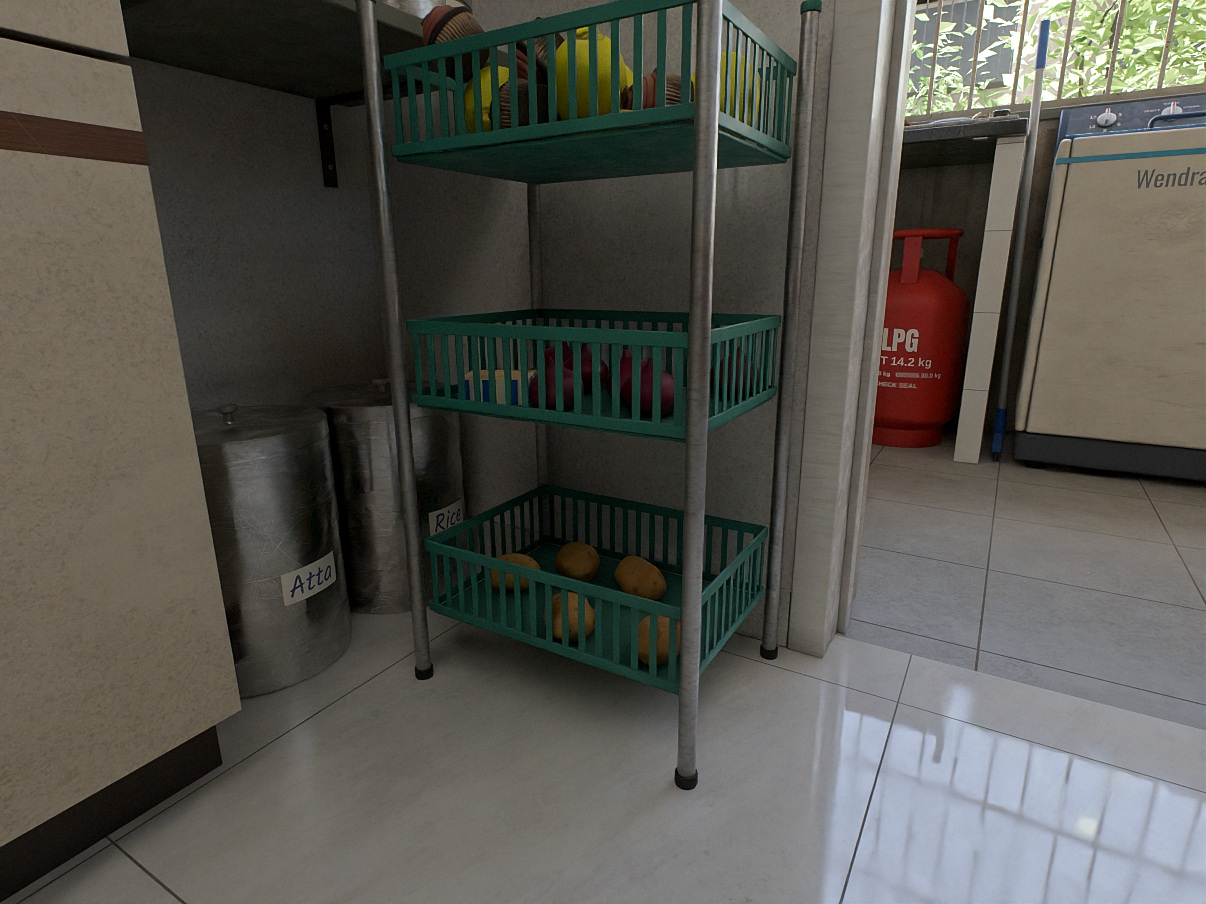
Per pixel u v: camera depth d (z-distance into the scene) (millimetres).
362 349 1205
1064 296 1626
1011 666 898
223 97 946
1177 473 1598
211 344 976
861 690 850
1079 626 996
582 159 719
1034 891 575
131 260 540
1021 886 580
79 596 540
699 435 593
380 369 1246
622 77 644
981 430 1789
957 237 1916
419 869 601
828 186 778
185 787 699
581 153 682
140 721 593
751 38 613
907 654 928
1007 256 1671
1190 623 1002
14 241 476
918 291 1863
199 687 635
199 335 960
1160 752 738
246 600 811
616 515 1059
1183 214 1482
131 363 550
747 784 697
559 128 612
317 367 1131
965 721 791
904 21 771
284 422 856
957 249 1931
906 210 2172
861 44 729
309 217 1083
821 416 843
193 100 913
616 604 706
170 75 886
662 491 1005
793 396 870
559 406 685
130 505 563
